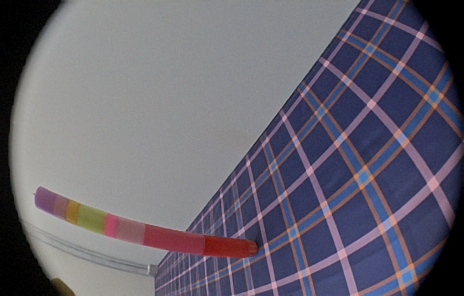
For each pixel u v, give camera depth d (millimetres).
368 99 140
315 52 204
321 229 149
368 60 144
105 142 249
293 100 235
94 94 198
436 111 82
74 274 464
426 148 87
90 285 478
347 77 166
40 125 202
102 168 282
